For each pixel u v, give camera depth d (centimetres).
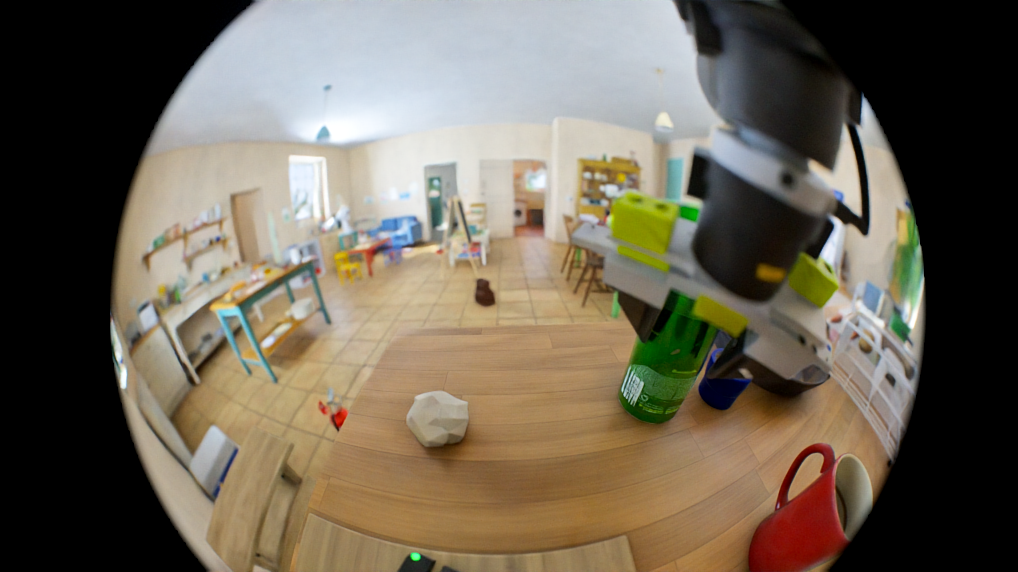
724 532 7.6
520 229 717.0
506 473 16.4
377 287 297.1
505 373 27.6
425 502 13.4
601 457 17.2
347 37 65.8
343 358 159.0
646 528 10.6
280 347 161.1
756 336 8.4
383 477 14.6
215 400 75.7
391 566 7.4
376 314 226.7
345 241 442.3
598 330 35.8
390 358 29.3
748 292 6.9
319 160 345.0
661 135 387.9
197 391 68.4
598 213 454.3
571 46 137.4
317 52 63.8
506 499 14.2
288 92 95.9
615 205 9.8
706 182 6.9
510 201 531.7
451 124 421.2
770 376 17.6
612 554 8.9
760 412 17.0
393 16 63.1
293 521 19.2
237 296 91.7
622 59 144.0
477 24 100.9
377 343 180.5
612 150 429.6
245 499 12.5
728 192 5.5
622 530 11.0
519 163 754.6
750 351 9.1
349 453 15.9
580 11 77.3
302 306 170.1
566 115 376.1
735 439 15.3
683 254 9.6
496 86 249.5
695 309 9.6
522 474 16.3
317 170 350.5
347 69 116.6
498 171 490.6
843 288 77.4
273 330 147.5
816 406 13.0
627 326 36.6
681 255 9.6
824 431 9.0
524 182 808.4
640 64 143.9
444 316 223.5
